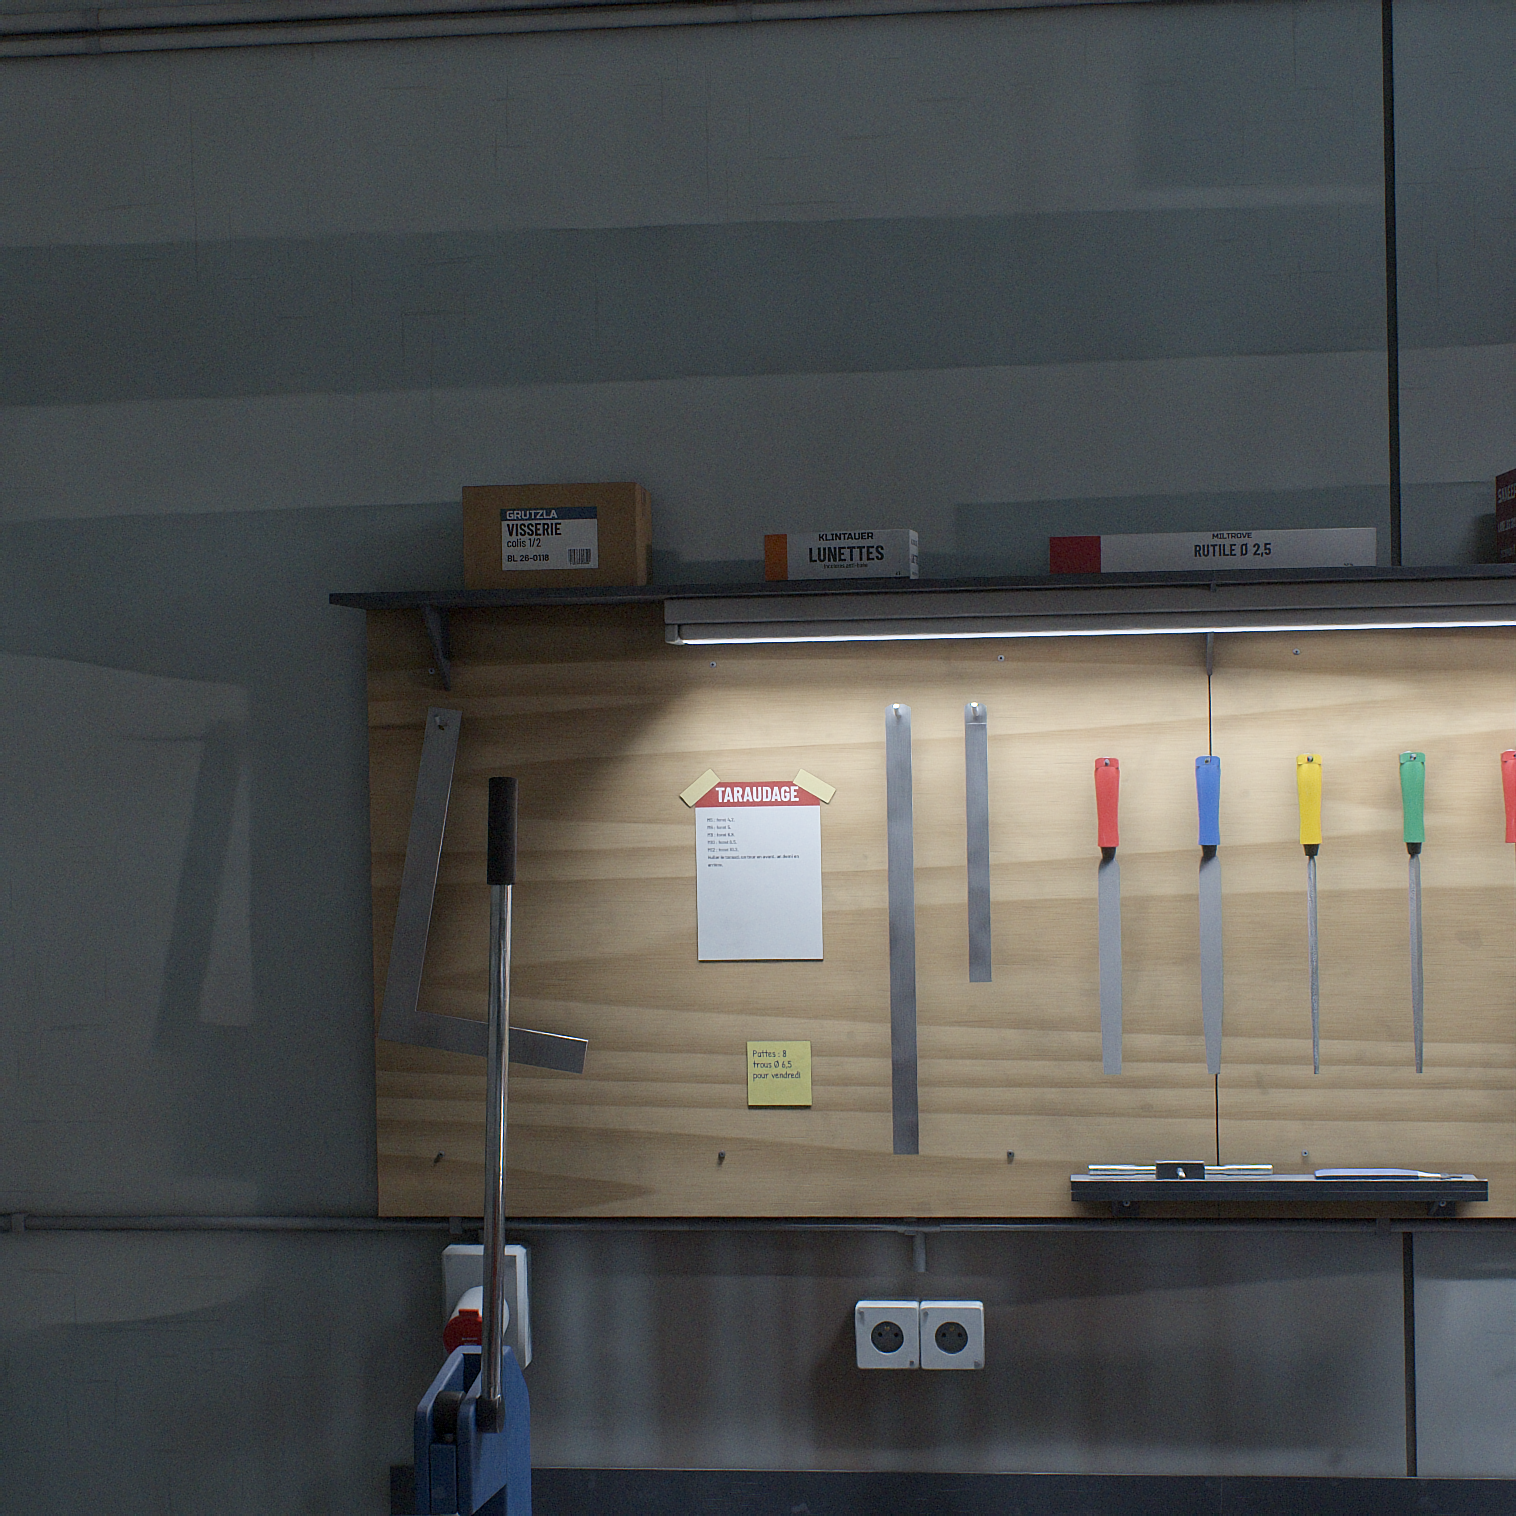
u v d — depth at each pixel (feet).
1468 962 10.216
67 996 10.978
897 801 10.343
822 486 10.609
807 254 10.605
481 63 10.742
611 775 10.576
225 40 10.785
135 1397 10.965
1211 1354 10.477
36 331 10.961
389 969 10.567
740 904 10.522
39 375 10.961
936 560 10.562
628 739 10.567
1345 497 10.383
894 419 10.574
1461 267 10.324
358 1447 10.863
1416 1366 10.390
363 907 10.835
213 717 10.896
